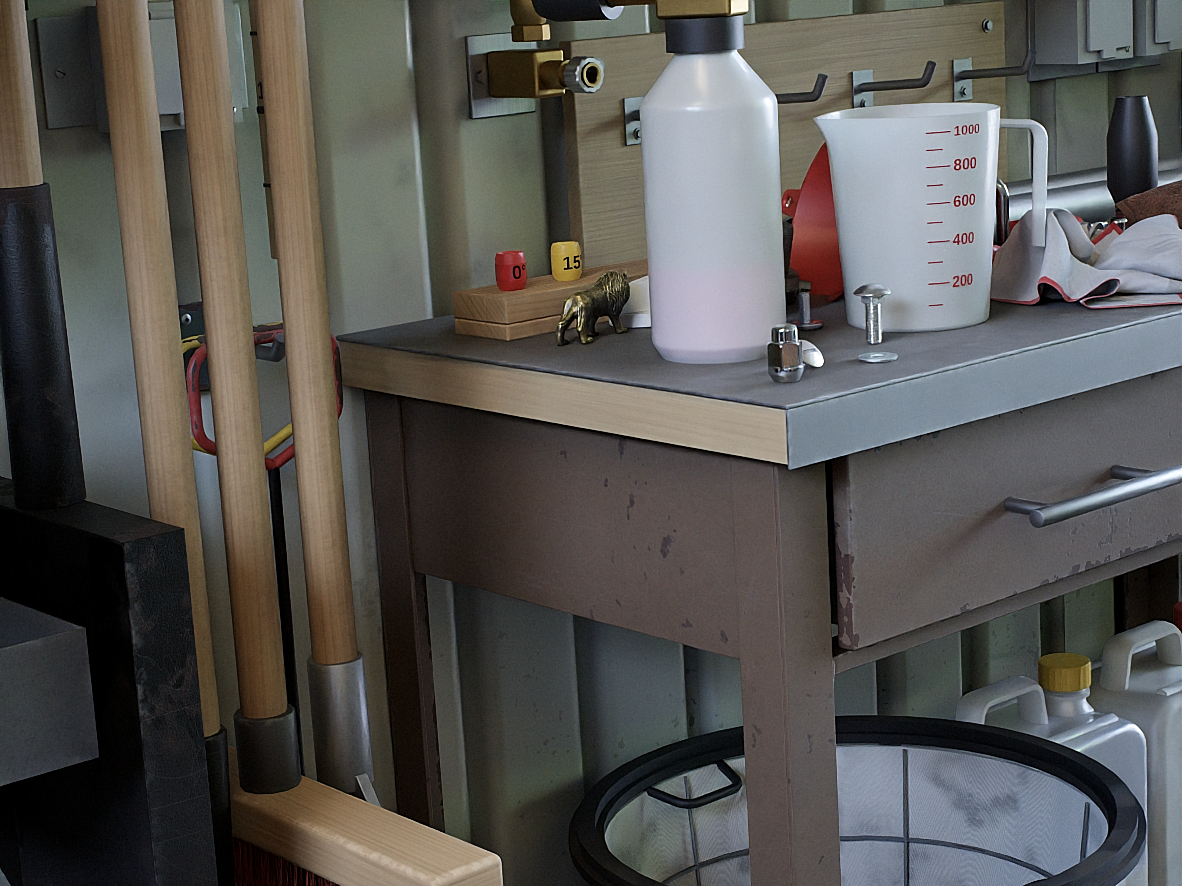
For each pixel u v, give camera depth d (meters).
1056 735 1.981
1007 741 1.860
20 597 1.329
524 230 1.750
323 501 1.354
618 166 1.778
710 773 1.893
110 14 1.232
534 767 1.822
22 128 1.200
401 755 1.716
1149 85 2.228
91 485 1.537
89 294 1.519
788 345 1.366
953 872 1.905
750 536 1.384
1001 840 1.871
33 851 1.377
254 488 1.320
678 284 1.442
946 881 1.907
